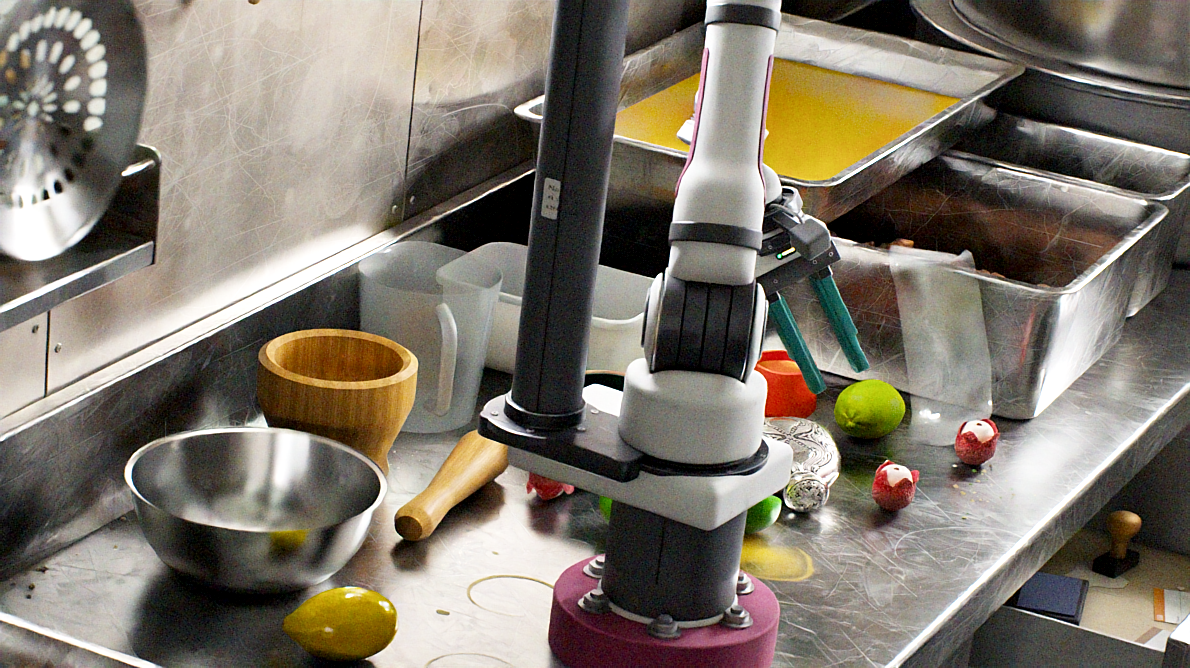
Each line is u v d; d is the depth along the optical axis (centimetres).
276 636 248.4
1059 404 307.1
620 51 233.7
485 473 274.3
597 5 230.8
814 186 296.9
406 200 302.7
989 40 351.9
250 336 279.1
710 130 238.8
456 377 299.8
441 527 269.3
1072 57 344.0
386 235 298.9
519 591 259.4
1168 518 328.8
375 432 271.2
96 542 260.8
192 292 273.1
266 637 248.1
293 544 248.8
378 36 288.8
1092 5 341.0
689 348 237.9
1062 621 310.5
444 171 308.0
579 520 273.0
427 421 289.6
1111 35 340.8
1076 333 305.8
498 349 300.1
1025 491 287.1
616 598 247.4
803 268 270.7
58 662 231.6
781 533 274.3
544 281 239.8
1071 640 283.7
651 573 244.8
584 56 232.4
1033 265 327.3
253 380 281.8
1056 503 285.3
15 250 136.1
